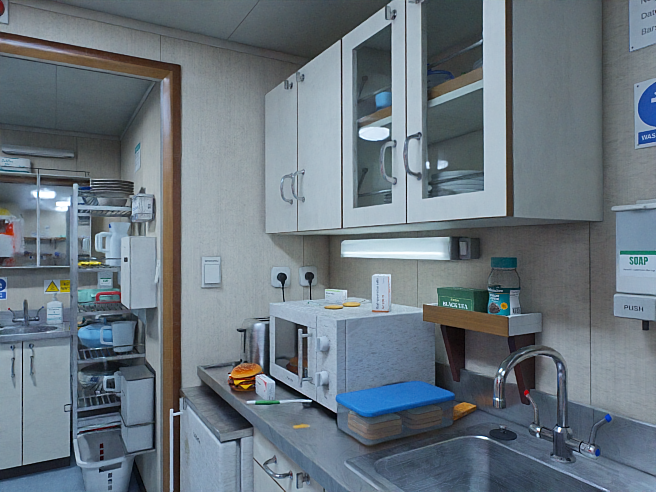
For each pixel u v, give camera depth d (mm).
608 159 1055
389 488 901
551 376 1176
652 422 977
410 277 1643
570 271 1133
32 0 1566
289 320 1530
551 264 1176
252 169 1953
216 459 1355
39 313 3228
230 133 1907
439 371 1485
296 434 1170
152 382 2274
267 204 1930
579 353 1113
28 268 3218
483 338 1363
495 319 1164
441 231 1512
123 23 1705
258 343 1711
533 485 1024
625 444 1000
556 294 1165
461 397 1404
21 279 3197
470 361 1405
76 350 2369
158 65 1757
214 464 1372
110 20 1684
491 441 1128
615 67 1043
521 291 1252
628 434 995
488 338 1347
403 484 1050
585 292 1101
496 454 1113
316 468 983
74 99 2648
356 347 1306
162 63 1764
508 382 1266
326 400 1320
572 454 1013
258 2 1610
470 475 1143
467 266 1416
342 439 1138
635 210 927
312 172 1592
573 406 1101
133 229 2942
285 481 1181
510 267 1193
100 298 2619
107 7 1641
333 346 1287
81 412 2601
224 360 1888
